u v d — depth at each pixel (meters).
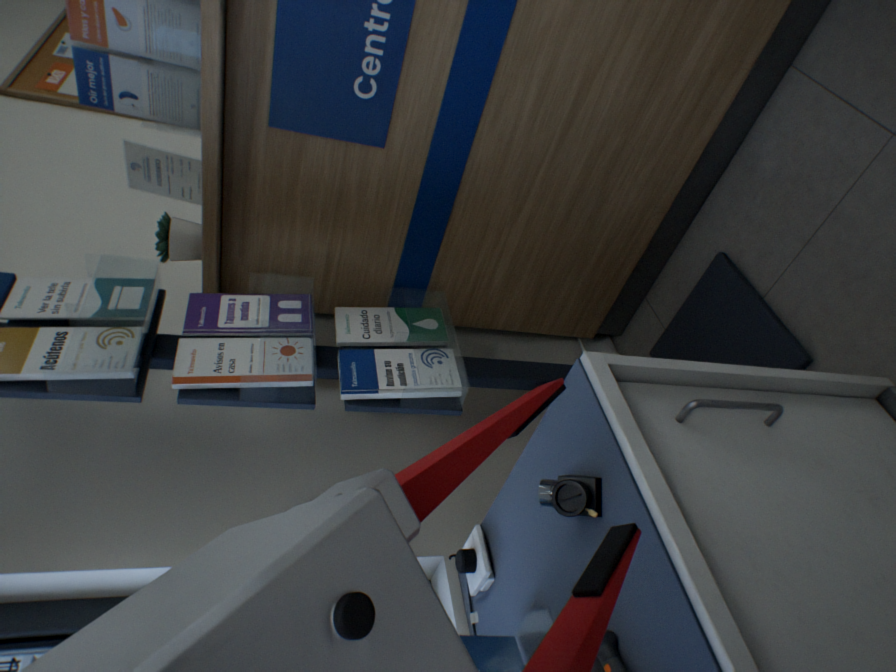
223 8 0.890
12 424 1.043
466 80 1.067
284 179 1.141
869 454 0.791
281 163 1.118
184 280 1.416
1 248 1.325
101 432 1.079
